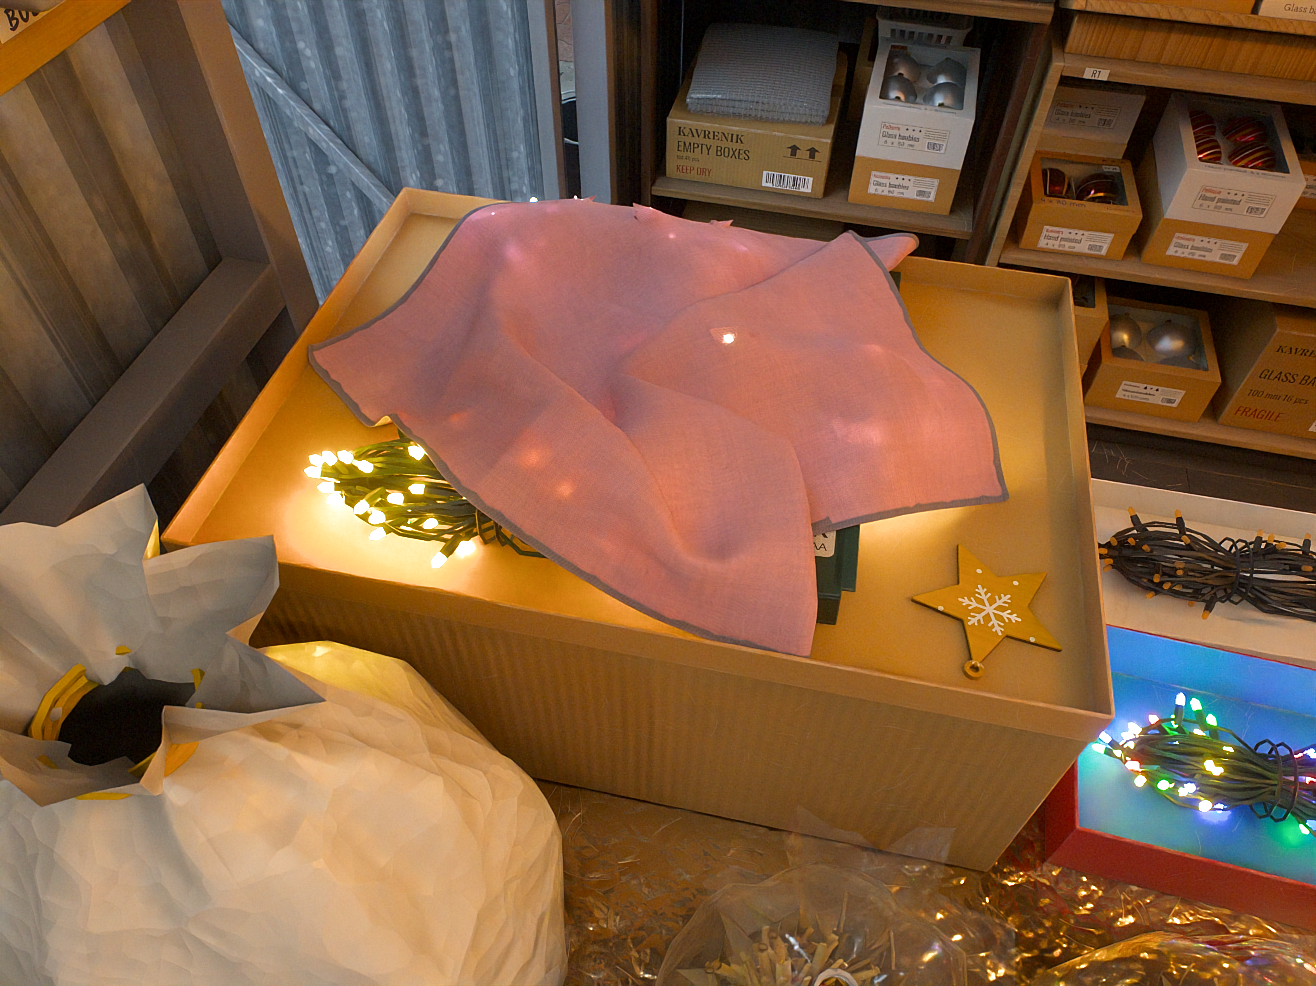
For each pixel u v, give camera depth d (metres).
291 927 0.301
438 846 0.335
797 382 0.468
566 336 0.518
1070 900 0.522
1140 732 0.549
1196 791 0.527
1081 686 0.416
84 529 0.290
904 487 0.456
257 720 0.260
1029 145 1.584
